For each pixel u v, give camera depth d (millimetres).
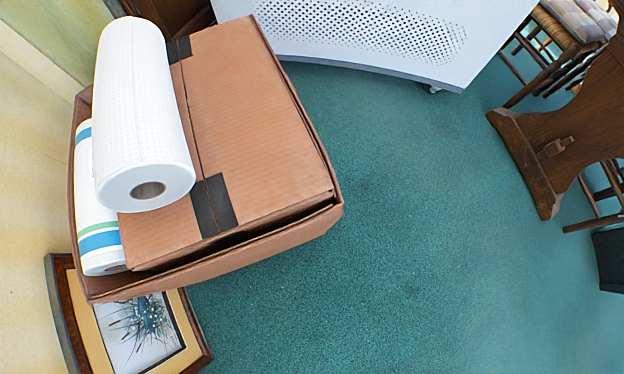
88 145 281
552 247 730
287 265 706
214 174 278
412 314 667
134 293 274
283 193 273
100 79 191
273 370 609
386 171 800
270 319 657
